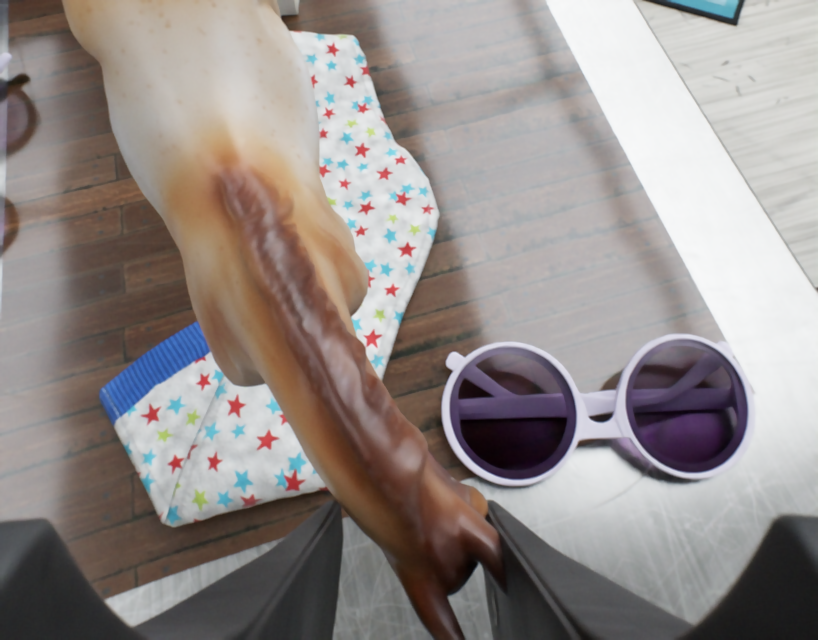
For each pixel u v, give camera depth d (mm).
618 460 308
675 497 300
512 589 101
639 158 387
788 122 1470
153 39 142
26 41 443
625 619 72
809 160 1421
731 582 285
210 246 135
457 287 349
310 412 111
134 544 296
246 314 126
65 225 374
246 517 299
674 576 286
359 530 296
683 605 281
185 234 141
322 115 398
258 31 150
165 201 147
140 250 365
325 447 109
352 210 366
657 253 356
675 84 413
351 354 113
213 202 137
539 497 301
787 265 352
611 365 328
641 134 396
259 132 146
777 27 1604
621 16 442
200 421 314
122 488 307
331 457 109
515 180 381
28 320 347
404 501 104
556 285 349
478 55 428
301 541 104
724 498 299
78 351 339
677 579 285
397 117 405
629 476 304
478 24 441
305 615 97
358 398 108
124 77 145
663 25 1619
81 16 144
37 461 314
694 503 298
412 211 364
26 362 337
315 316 116
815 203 1371
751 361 328
